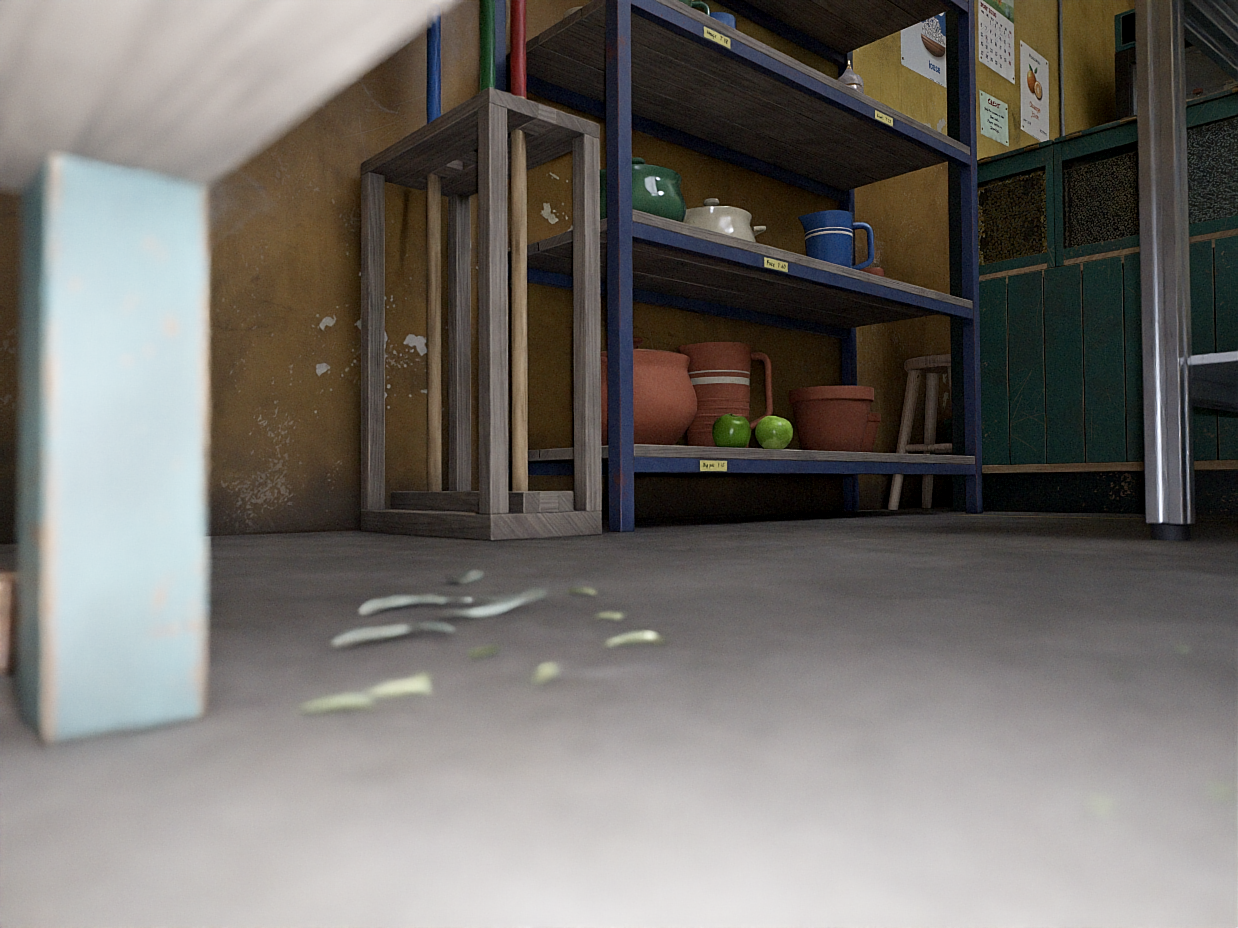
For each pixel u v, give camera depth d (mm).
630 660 379
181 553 282
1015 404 2268
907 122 2024
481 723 280
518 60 1347
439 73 1540
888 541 1153
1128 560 849
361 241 1521
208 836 190
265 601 584
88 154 260
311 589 651
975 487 2199
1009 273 2283
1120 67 3503
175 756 247
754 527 1555
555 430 1823
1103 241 2118
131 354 274
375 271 1508
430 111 1531
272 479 1440
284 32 191
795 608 535
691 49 1670
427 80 1538
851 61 2501
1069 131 3564
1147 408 1146
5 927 151
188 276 285
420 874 171
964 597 581
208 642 430
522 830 193
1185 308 1138
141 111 231
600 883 167
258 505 1425
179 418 283
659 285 1925
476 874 171
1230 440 1924
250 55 202
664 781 224
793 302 2114
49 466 260
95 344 268
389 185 1589
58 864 177
